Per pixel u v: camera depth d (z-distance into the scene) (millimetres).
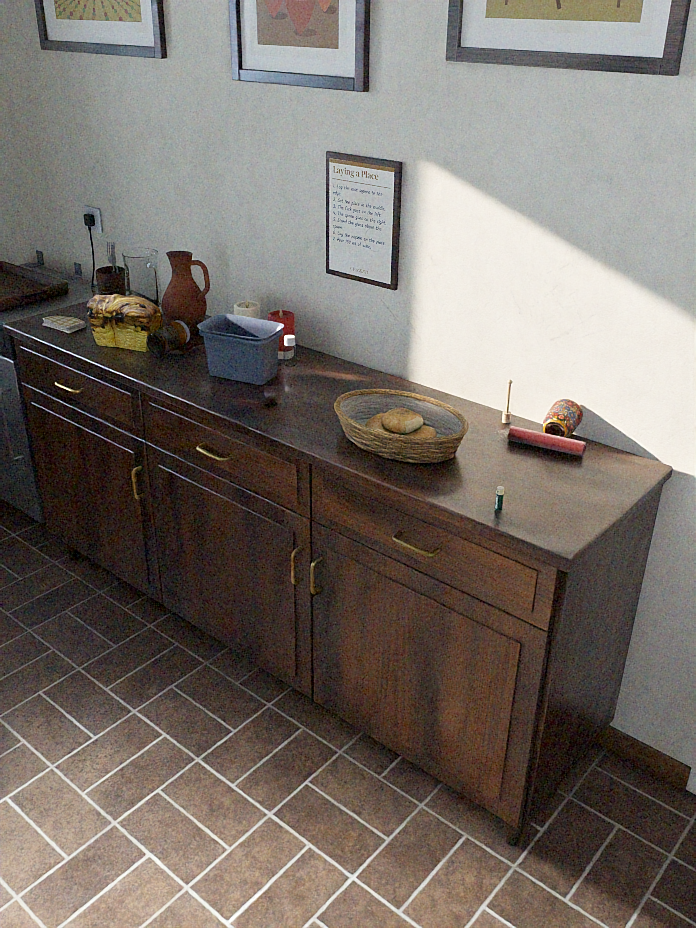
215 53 2391
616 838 2101
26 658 2649
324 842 2085
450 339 2215
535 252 1973
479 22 1855
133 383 2328
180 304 2545
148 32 2519
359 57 2066
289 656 2322
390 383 2308
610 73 1725
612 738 2317
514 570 1703
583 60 1728
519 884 1990
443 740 2027
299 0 2136
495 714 1881
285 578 2208
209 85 2449
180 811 2160
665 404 1898
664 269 1794
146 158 2737
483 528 1702
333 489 1968
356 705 2202
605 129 1771
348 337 2444
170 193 2721
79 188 3027
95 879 1991
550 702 1821
